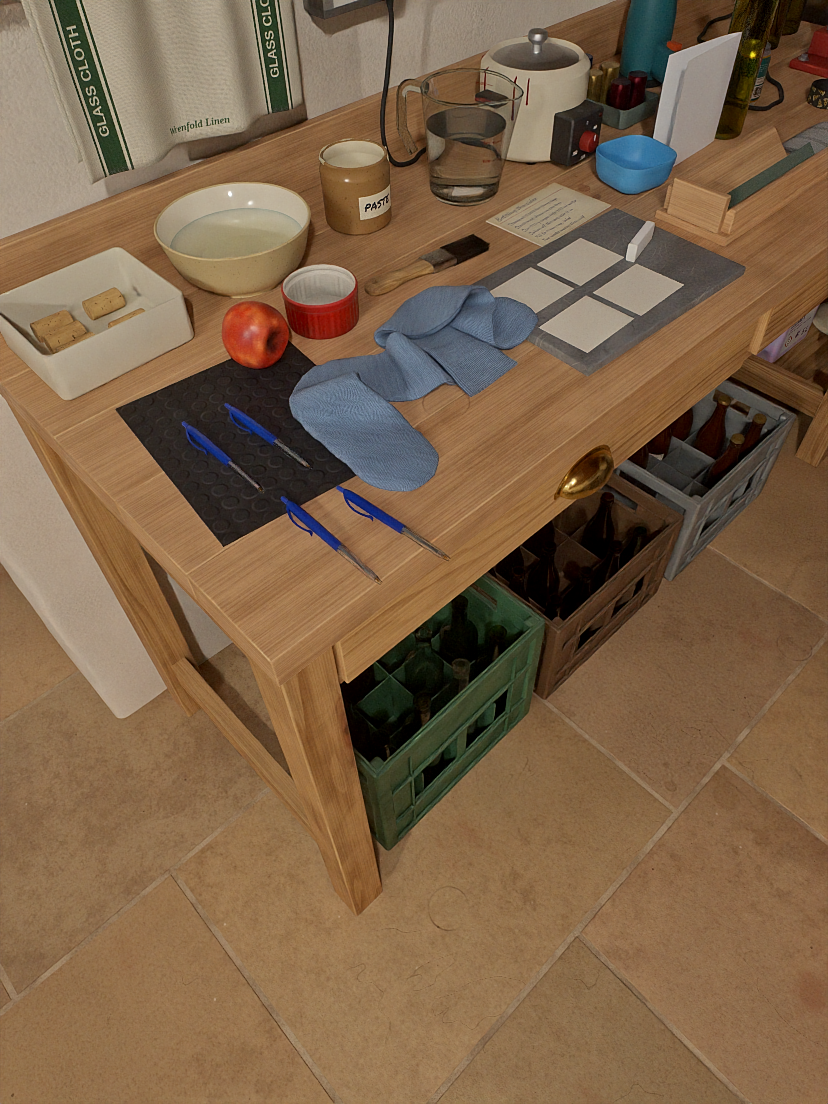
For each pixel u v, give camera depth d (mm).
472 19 1215
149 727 1583
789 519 1905
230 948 1321
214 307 951
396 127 1187
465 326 884
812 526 1889
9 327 833
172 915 1354
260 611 661
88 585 1318
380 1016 1250
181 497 748
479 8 1214
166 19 835
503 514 780
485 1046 1222
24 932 1341
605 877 1380
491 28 1254
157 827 1452
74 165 926
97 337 819
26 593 1303
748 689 1611
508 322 891
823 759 1511
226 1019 1252
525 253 1016
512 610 1361
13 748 1560
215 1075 1205
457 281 977
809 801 1459
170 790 1497
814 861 1390
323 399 786
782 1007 1247
